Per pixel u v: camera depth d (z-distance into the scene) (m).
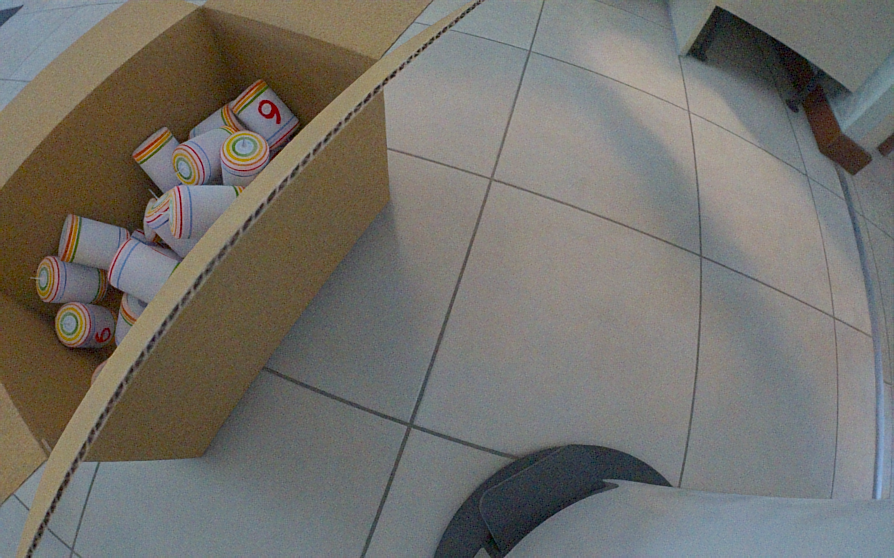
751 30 0.823
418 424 0.387
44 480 0.120
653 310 0.447
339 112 0.168
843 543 0.074
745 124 0.617
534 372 0.413
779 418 0.390
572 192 0.512
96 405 0.112
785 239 0.508
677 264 0.475
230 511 0.338
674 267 0.473
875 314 0.456
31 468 0.153
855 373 0.414
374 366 0.410
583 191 0.514
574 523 0.245
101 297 0.369
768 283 0.472
